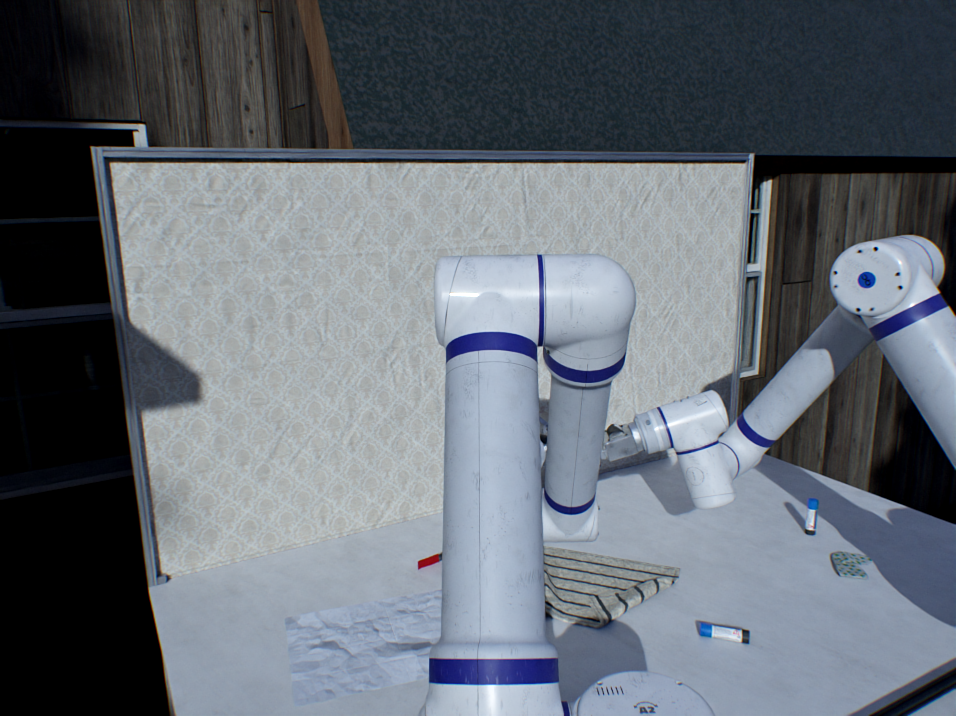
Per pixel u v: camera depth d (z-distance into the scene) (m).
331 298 1.816
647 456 2.437
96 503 2.413
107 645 2.515
